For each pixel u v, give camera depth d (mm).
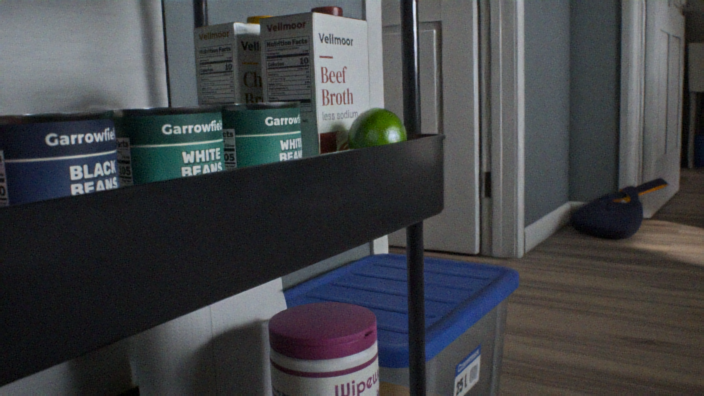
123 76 808
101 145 361
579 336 1444
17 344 264
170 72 872
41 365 274
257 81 612
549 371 1269
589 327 1496
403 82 649
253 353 706
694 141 4392
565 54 2578
